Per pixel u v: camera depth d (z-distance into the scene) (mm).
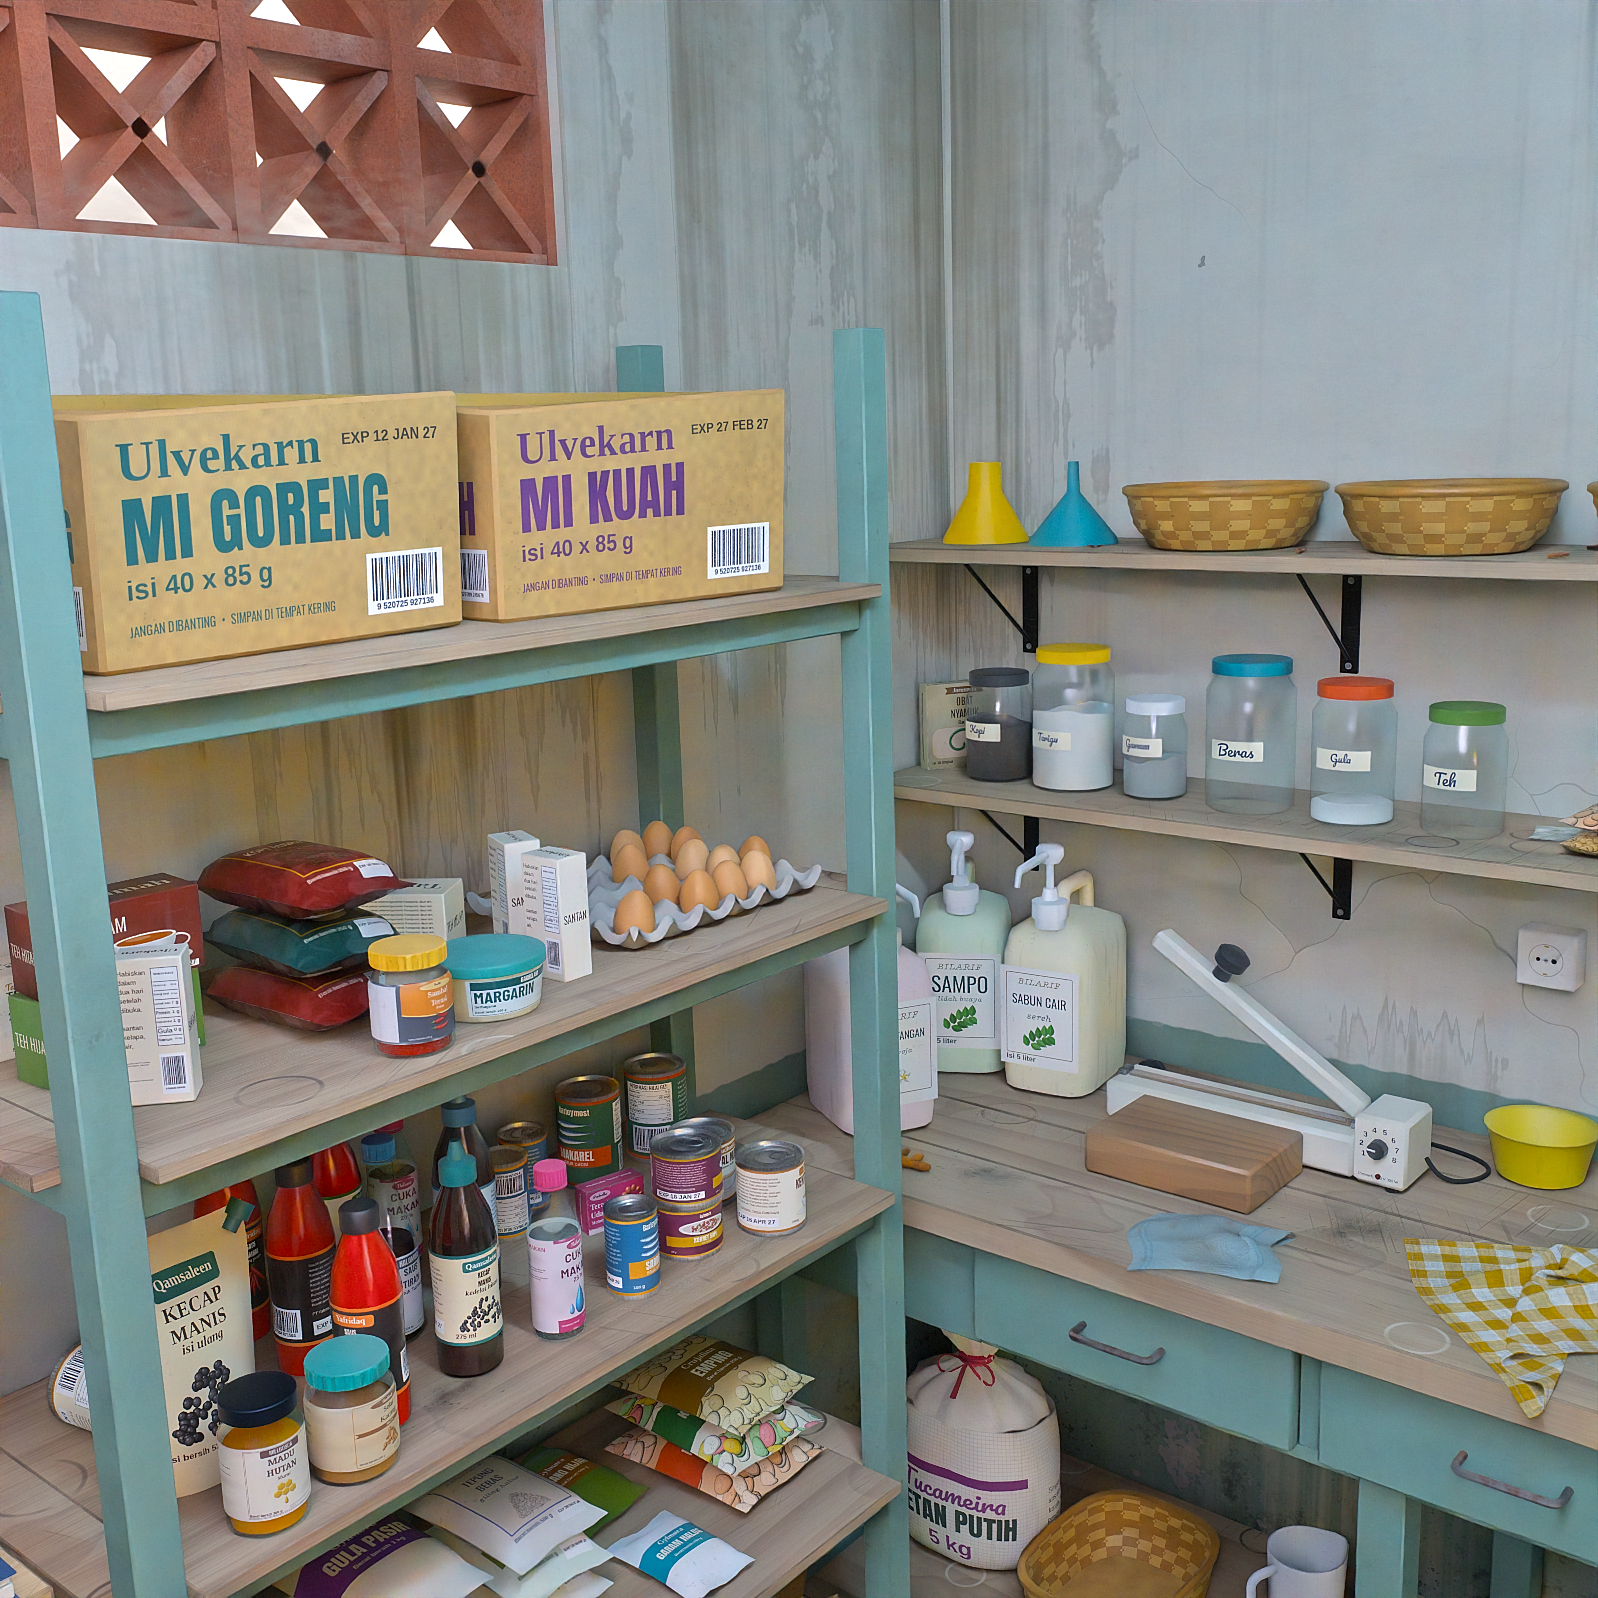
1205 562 2075
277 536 1343
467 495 1538
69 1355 1508
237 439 1311
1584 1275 1819
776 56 2209
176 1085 1348
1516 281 2042
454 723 1921
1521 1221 1983
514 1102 2049
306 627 1375
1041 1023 2367
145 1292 1256
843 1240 1932
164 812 1661
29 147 1517
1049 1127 2291
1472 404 2098
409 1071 1405
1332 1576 2226
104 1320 1234
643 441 1606
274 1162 1343
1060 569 2504
